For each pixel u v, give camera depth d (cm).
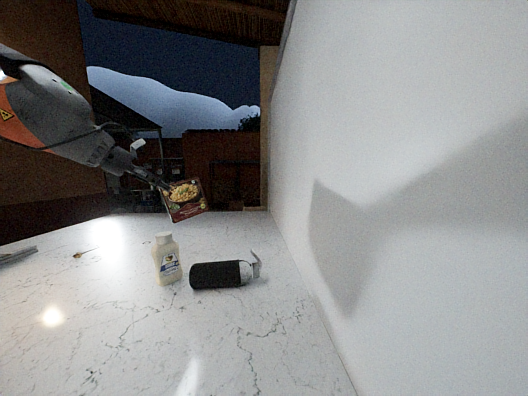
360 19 19.7
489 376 9.0
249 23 237.7
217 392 22.0
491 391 8.9
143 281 46.0
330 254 29.9
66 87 32.5
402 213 15.0
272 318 34.4
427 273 12.7
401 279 15.1
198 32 261.6
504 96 8.4
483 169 9.3
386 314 16.9
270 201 131.9
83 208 242.4
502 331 8.6
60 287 42.6
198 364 25.5
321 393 21.9
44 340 28.4
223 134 614.6
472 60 9.6
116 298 39.3
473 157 9.8
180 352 27.3
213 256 61.1
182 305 37.7
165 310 36.1
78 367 24.5
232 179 620.7
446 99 11.1
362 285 20.9
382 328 17.4
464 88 10.1
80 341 28.5
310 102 38.3
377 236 18.2
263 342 29.2
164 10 236.2
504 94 8.4
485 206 9.3
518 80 7.8
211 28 257.9
